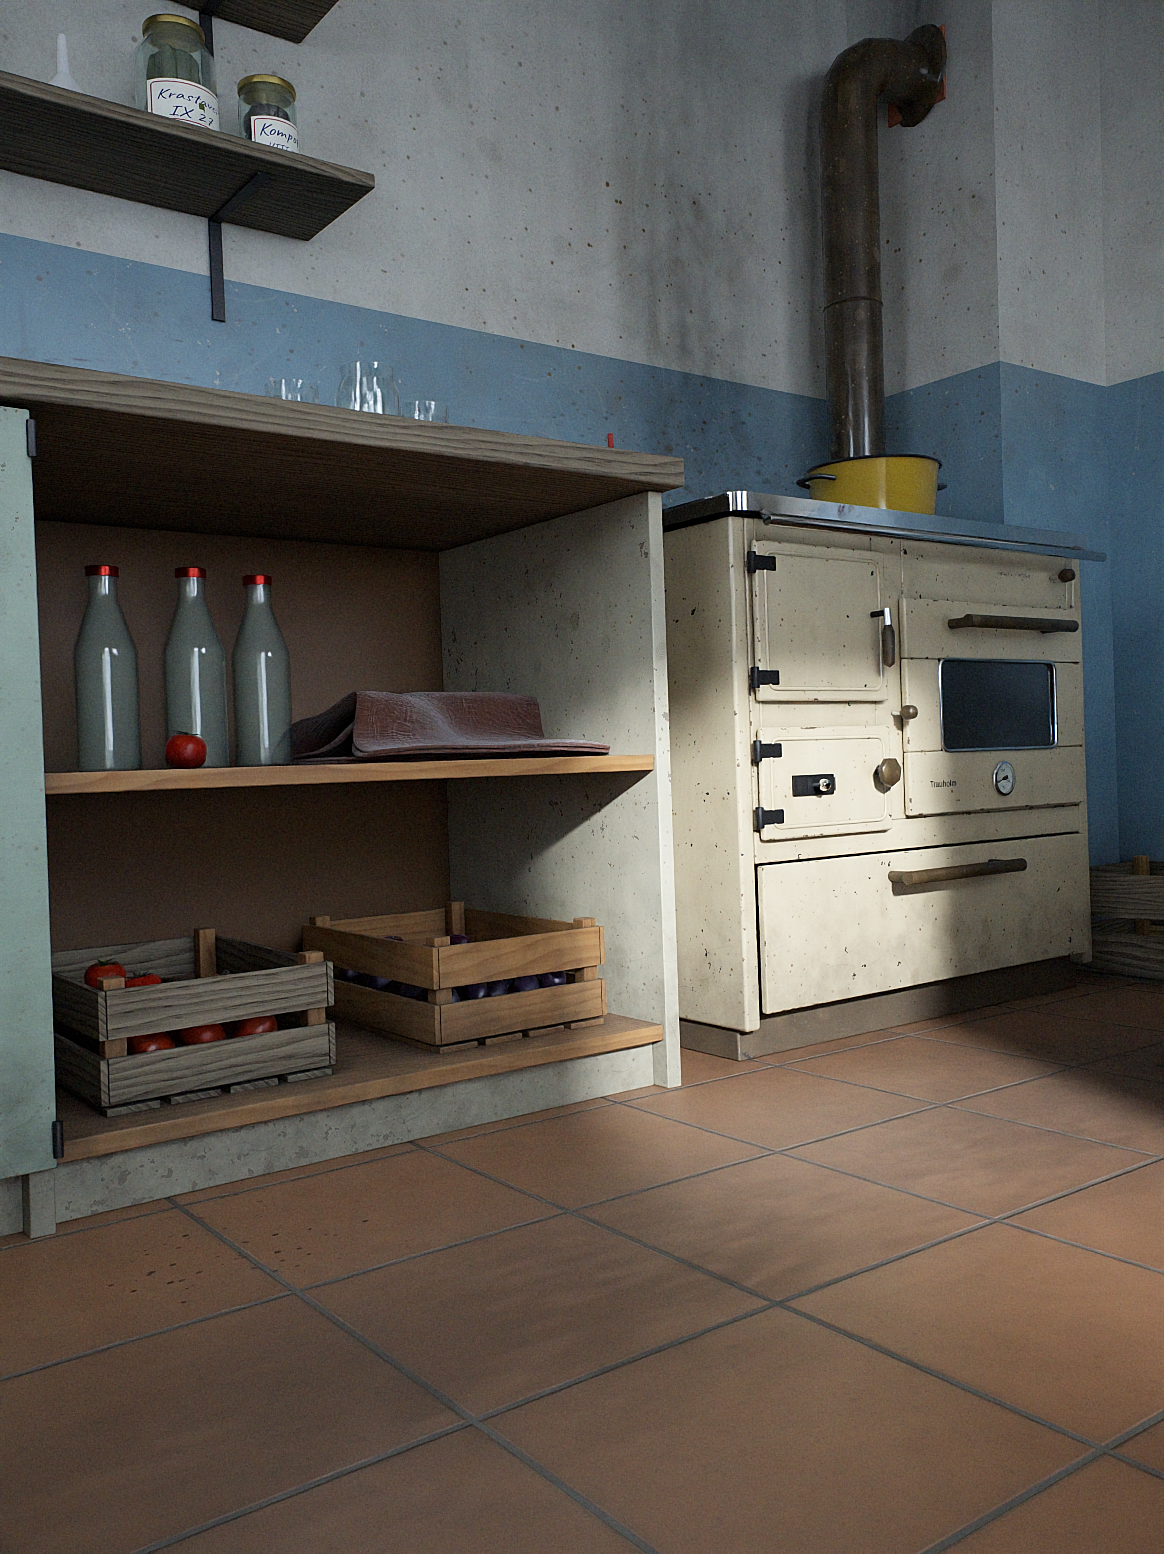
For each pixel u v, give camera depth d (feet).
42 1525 2.704
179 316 6.713
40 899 4.322
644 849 6.096
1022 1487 2.712
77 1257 4.182
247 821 6.803
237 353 6.894
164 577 6.564
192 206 6.651
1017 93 8.915
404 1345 3.455
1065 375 9.218
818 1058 6.517
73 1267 4.099
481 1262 4.005
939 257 9.139
